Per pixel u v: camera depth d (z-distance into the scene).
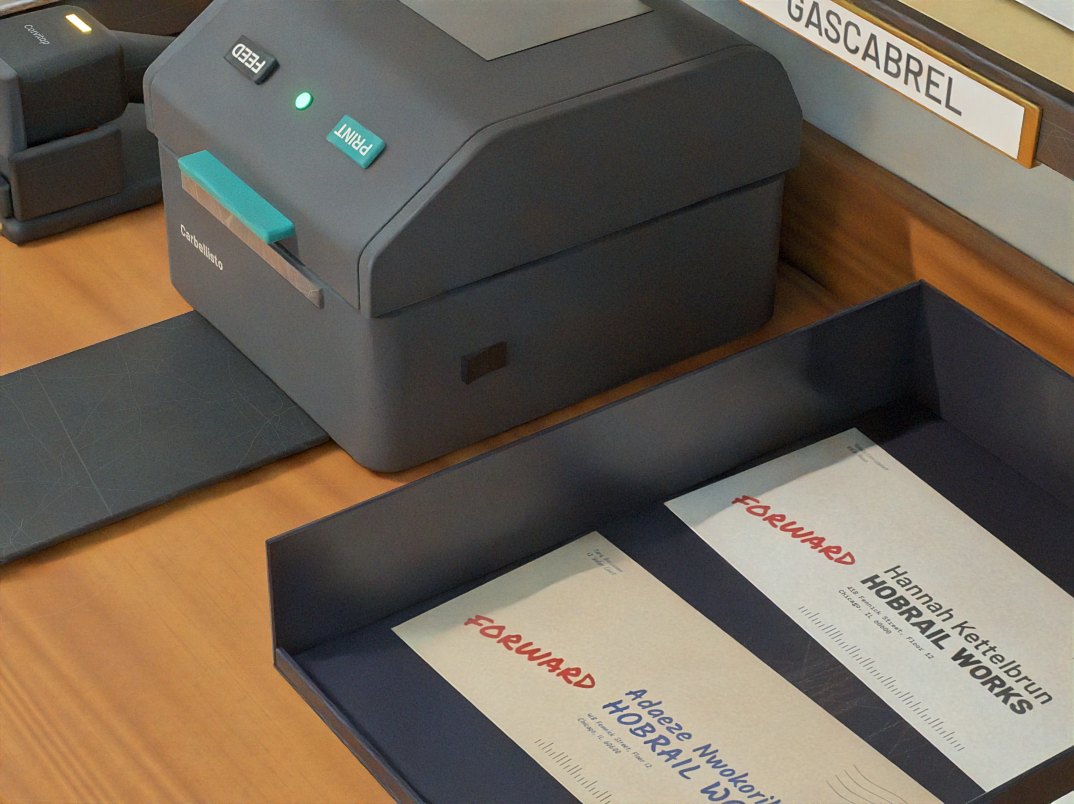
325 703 0.906
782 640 0.952
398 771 0.889
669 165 1.039
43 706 0.920
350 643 0.948
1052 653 0.945
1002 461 1.053
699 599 0.973
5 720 0.913
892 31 0.585
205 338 1.113
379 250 0.966
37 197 1.183
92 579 0.983
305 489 1.035
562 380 1.066
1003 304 1.065
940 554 0.996
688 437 1.017
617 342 1.075
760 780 0.885
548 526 0.992
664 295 1.078
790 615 0.964
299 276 1.020
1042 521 1.018
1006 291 1.061
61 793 0.881
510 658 0.939
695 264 1.080
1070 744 0.903
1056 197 1.044
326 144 1.013
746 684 0.929
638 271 1.060
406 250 0.974
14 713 0.917
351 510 0.920
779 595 0.974
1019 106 0.556
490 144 0.972
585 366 1.070
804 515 1.017
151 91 1.094
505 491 0.966
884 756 0.898
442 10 1.064
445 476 0.941
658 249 1.061
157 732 0.909
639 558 0.994
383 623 0.958
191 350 1.105
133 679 0.933
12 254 1.191
